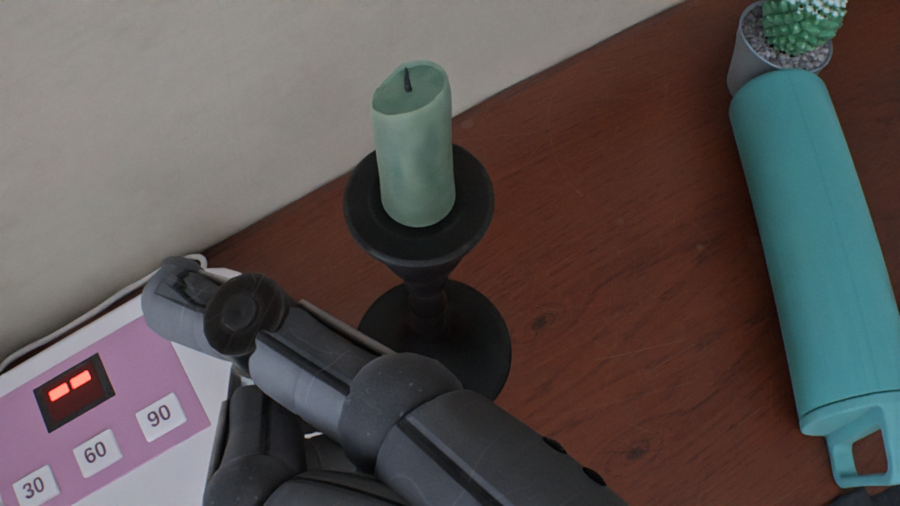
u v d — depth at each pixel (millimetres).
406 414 94
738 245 470
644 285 459
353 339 111
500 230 480
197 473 323
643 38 553
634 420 421
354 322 454
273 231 484
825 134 424
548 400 428
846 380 361
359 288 464
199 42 352
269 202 493
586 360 438
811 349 382
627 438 416
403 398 96
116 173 388
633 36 554
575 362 438
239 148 433
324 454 142
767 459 406
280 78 406
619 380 432
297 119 442
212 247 486
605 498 84
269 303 110
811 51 470
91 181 382
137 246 448
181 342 119
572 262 468
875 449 405
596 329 447
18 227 374
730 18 562
